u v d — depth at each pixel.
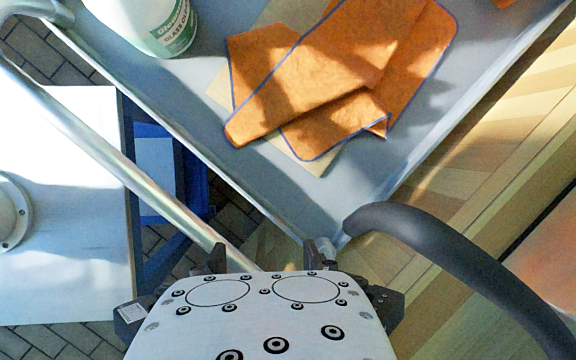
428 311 0.270
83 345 1.268
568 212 0.234
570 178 0.264
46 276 0.442
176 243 0.705
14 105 0.411
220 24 0.359
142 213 0.902
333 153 0.385
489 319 0.276
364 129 0.374
